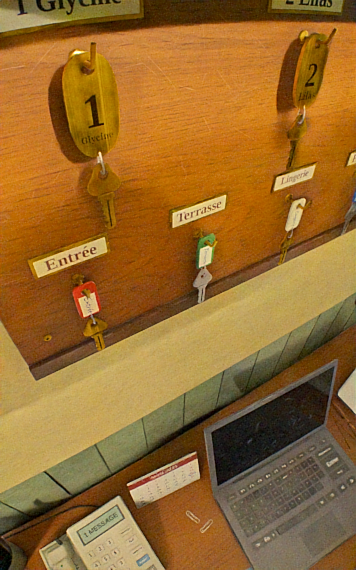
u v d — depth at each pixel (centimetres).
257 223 38.9
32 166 21.5
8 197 22.0
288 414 67.4
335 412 82.3
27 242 24.9
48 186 23.0
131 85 21.4
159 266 34.6
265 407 62.5
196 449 76.8
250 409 60.7
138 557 59.5
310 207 42.7
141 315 38.0
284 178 35.8
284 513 65.6
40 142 20.8
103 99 19.5
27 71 17.7
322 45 24.8
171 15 19.6
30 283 27.4
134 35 19.4
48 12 16.1
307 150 35.1
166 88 22.8
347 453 75.3
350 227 51.2
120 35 19.0
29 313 29.4
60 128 20.9
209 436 58.9
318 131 34.1
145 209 28.9
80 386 44.4
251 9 21.8
